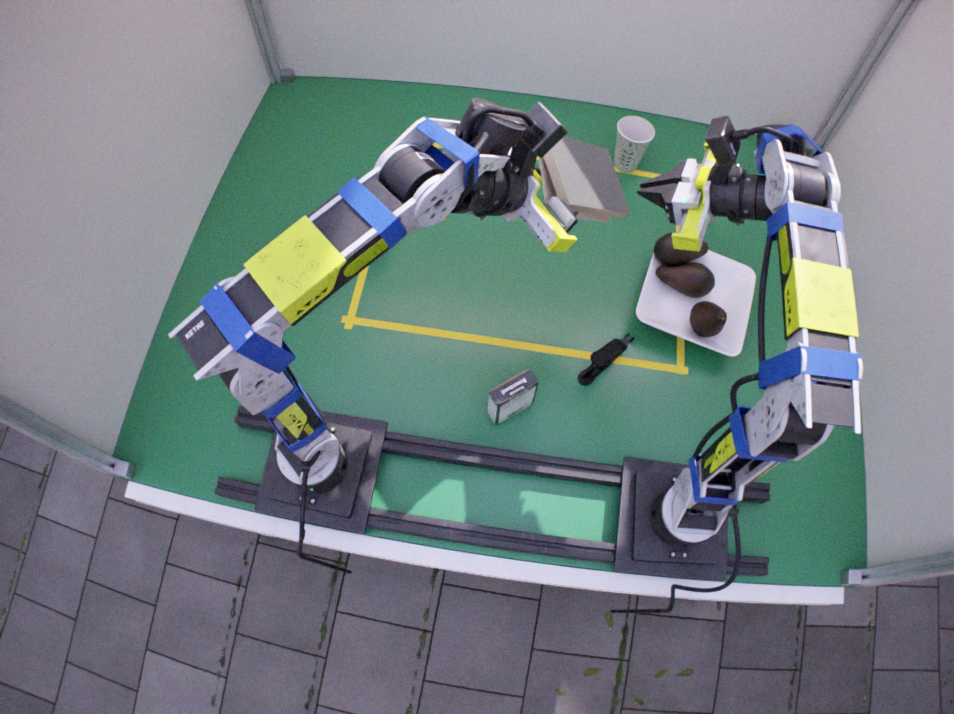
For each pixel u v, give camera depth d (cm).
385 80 140.2
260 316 50.0
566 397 101.7
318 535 91.5
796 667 158.7
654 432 99.3
